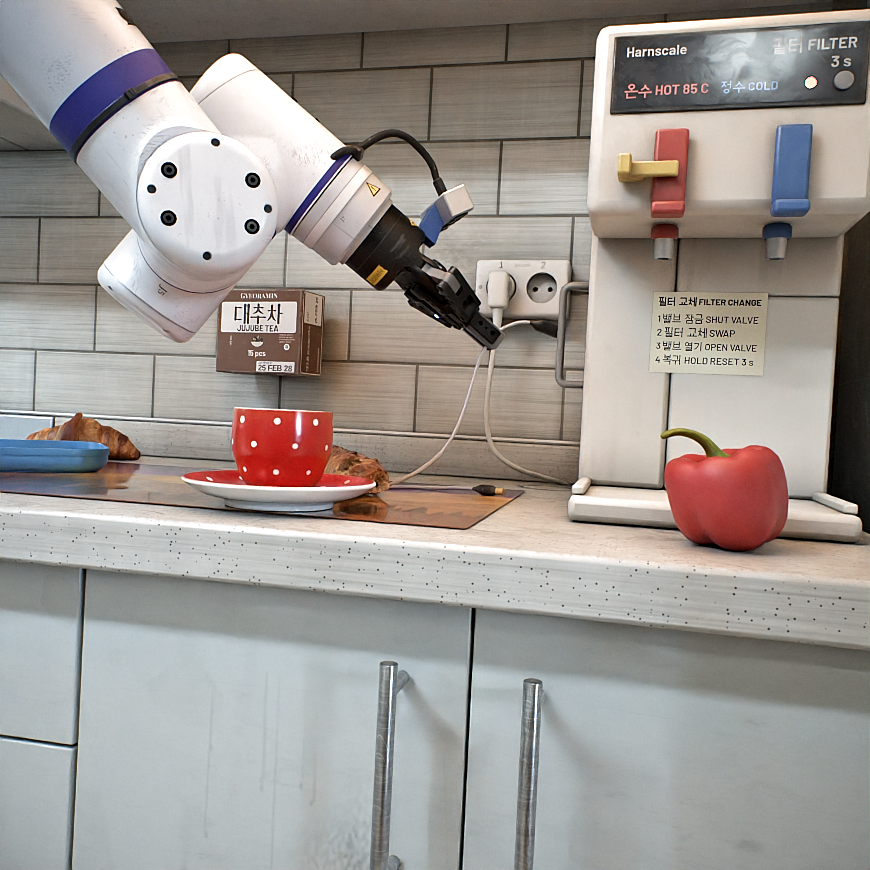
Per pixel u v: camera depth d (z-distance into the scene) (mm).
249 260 616
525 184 1108
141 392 1243
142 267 725
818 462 756
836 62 649
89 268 1260
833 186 653
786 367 761
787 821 524
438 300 837
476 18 1100
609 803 548
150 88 593
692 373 779
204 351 1219
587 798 551
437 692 574
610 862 549
